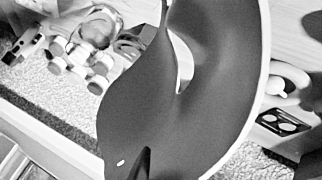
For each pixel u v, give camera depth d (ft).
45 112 2.088
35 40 2.101
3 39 2.654
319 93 0.977
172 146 0.375
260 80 0.198
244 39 0.258
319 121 1.084
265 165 1.516
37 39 2.106
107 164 0.544
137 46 1.287
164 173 0.337
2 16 2.334
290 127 1.237
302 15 0.796
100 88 1.778
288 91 1.076
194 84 0.410
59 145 1.719
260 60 0.201
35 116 2.092
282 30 0.884
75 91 2.127
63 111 2.059
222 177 1.549
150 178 0.367
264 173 1.494
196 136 0.323
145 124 0.562
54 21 1.865
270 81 1.026
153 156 0.412
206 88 0.377
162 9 0.569
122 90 0.712
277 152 1.467
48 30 2.035
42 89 2.213
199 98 0.392
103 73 1.705
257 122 1.349
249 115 0.214
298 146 1.305
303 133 1.208
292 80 0.941
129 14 1.336
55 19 1.834
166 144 0.401
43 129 1.808
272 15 0.866
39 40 2.115
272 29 0.907
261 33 0.191
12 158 2.213
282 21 0.859
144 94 0.622
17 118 1.904
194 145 0.313
